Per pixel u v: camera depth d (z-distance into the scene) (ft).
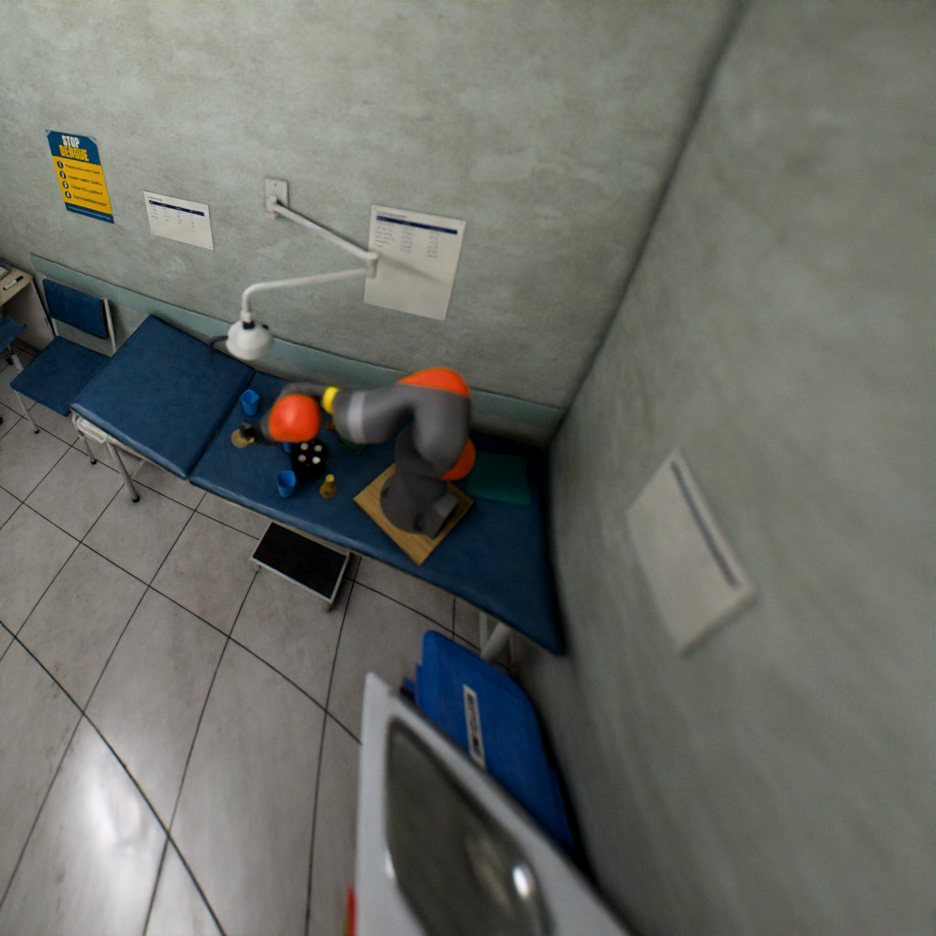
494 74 3.937
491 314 4.958
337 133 4.913
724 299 2.591
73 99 6.456
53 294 8.312
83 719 5.047
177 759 4.772
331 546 6.427
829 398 1.983
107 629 5.674
